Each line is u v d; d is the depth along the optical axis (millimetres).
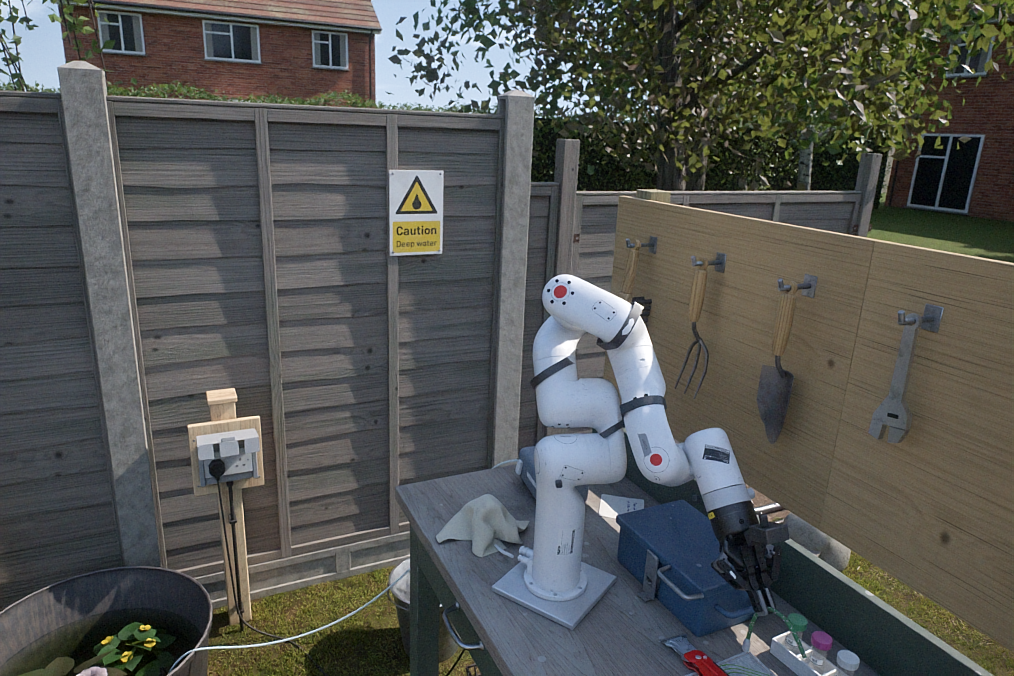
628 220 1726
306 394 2504
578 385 1307
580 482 1271
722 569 1102
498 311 2713
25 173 1966
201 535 2481
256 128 2175
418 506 1645
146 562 2380
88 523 2304
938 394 1052
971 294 996
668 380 1639
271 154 2233
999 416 976
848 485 1212
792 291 1219
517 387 2836
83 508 2286
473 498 1690
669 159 5642
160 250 2169
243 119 2153
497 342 2748
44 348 2109
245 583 2458
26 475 2182
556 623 1273
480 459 2907
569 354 1331
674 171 5663
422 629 1779
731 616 1217
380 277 2500
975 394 1003
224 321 2310
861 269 1152
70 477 2243
